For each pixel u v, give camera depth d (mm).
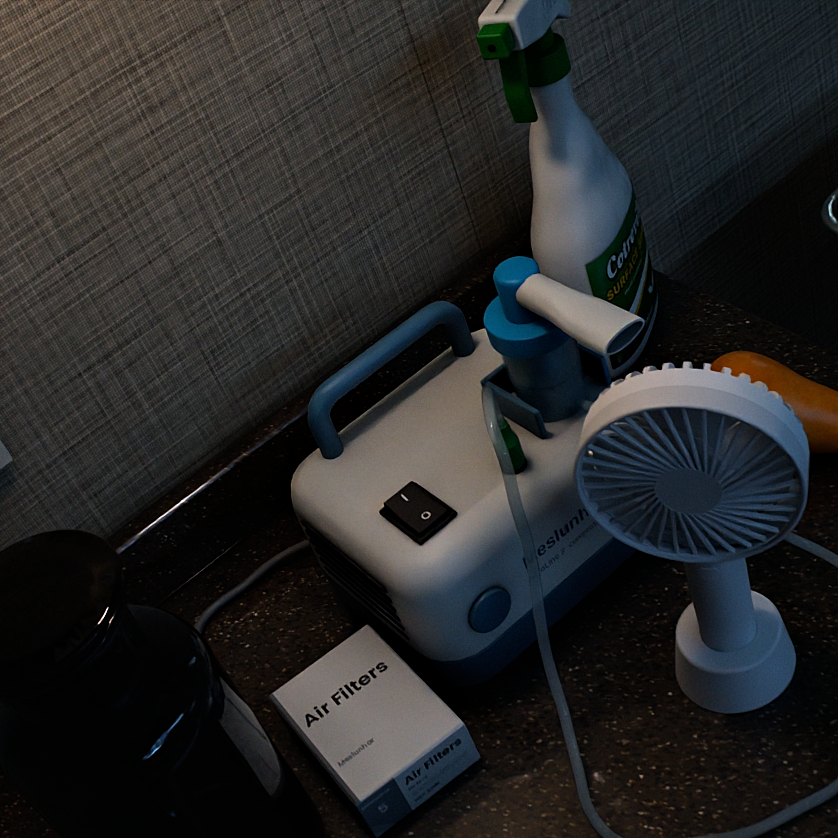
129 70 713
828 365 832
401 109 836
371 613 747
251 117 772
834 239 1190
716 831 624
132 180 741
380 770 665
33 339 741
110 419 794
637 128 974
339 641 784
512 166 913
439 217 891
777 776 635
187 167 759
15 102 680
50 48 680
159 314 787
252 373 846
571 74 913
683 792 645
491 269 913
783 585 719
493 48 714
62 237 728
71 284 743
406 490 697
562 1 774
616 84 943
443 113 856
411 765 664
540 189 809
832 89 1103
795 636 693
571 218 806
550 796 666
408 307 906
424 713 684
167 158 749
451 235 904
